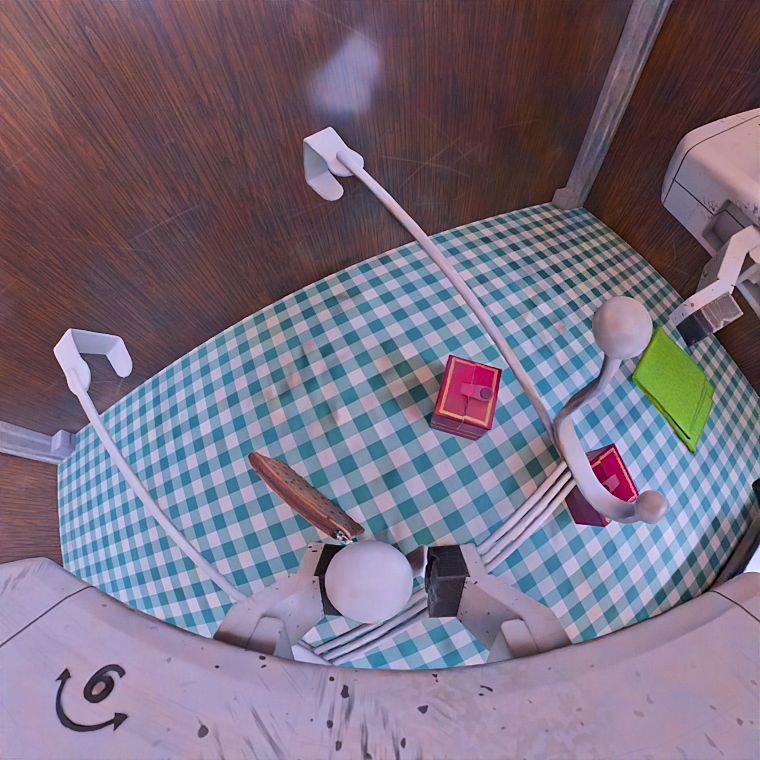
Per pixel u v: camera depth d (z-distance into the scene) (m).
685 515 0.197
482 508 0.255
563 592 0.201
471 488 0.265
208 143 0.176
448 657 0.192
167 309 0.303
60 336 0.225
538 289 0.355
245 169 0.217
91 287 0.214
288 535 0.265
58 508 0.297
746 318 0.215
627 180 0.311
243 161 0.208
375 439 0.299
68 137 0.102
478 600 0.053
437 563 0.066
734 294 0.223
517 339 0.326
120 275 0.228
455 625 0.207
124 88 0.101
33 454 0.282
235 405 0.336
